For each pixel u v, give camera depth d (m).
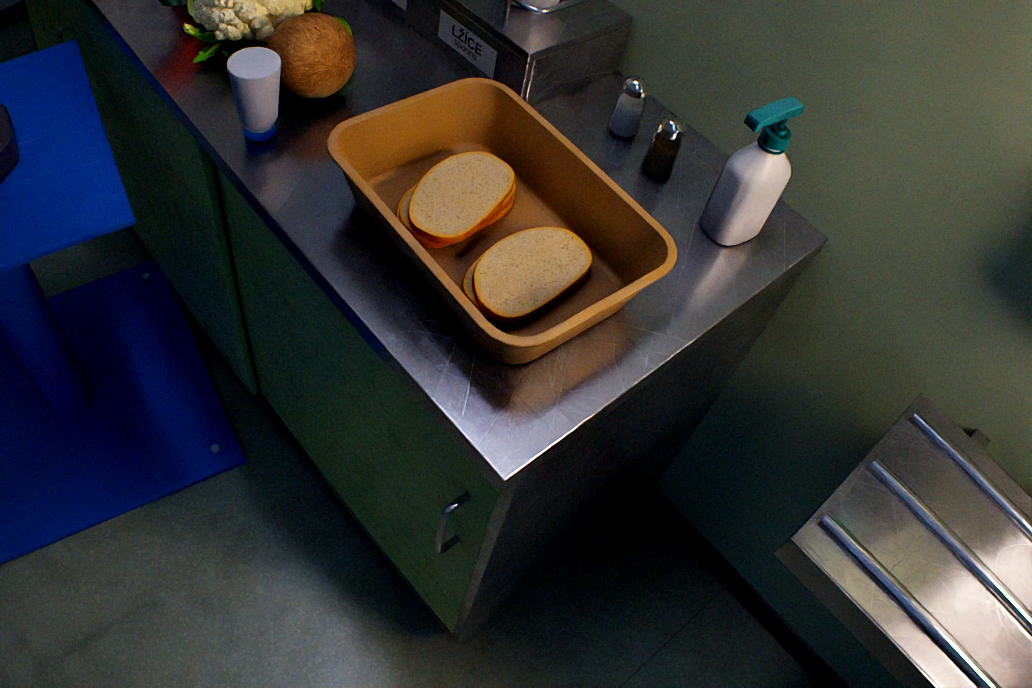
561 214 0.909
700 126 1.059
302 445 1.465
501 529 0.884
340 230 0.862
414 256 0.787
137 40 1.010
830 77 0.866
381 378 0.932
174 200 1.247
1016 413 0.879
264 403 1.661
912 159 0.837
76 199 1.016
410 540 1.205
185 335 1.709
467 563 1.041
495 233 0.887
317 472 1.592
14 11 2.271
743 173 0.857
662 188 0.982
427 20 1.067
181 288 1.565
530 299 0.812
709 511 1.505
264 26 0.951
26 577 1.356
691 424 1.322
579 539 1.394
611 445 0.968
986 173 0.772
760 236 0.961
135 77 1.092
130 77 1.115
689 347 0.856
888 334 0.984
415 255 0.780
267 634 1.390
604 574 1.562
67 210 1.002
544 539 1.134
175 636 1.356
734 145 1.030
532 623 1.483
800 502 1.283
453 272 0.845
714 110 1.026
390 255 0.852
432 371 0.777
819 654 1.447
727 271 0.917
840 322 1.039
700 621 1.532
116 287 1.751
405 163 0.922
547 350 0.794
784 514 1.331
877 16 0.779
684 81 1.039
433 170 0.881
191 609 1.390
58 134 1.082
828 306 1.042
